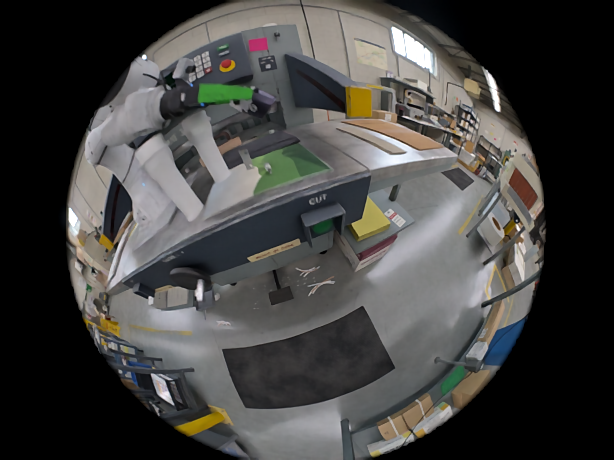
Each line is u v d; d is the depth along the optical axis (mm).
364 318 747
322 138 356
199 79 176
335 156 262
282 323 814
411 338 554
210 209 212
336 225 271
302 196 201
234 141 457
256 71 278
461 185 1366
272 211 202
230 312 884
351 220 297
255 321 834
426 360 382
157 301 468
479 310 360
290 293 874
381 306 774
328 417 262
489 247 512
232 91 102
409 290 784
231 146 461
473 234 831
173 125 289
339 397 390
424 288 751
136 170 150
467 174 1583
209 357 603
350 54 654
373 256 857
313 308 860
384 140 306
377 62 716
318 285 957
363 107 204
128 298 850
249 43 145
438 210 1163
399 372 410
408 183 1521
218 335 750
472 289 529
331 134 378
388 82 874
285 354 660
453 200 1207
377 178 240
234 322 830
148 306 843
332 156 264
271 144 342
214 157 231
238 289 1010
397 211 750
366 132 378
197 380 401
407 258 943
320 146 311
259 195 212
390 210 762
